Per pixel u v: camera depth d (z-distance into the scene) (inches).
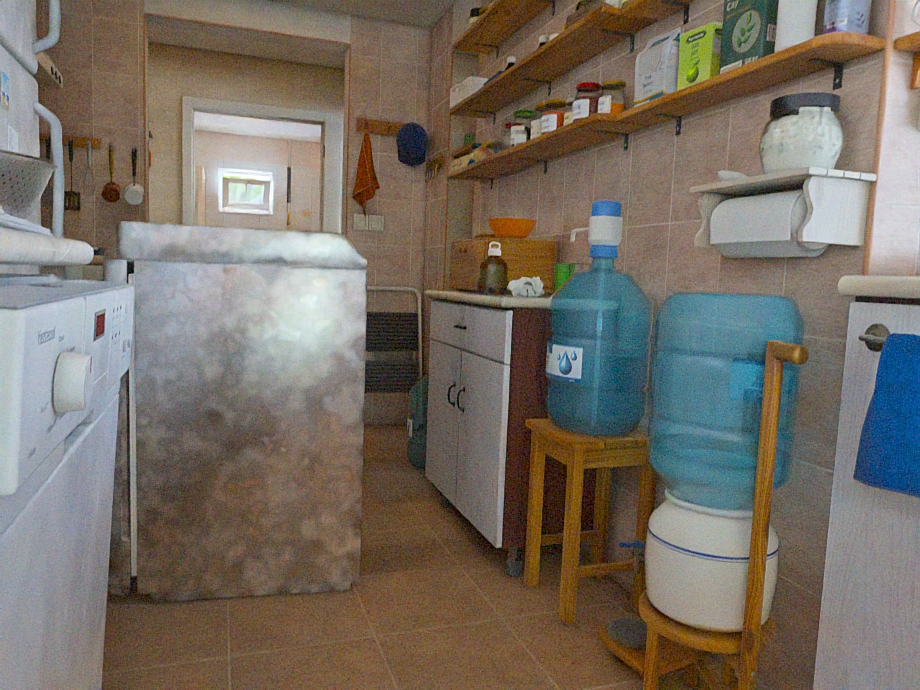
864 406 46.17
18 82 57.46
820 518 52.28
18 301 18.08
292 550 71.39
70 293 23.91
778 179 48.94
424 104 150.64
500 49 112.54
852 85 49.77
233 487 69.37
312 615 68.65
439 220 143.57
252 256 67.91
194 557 69.27
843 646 47.65
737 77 54.88
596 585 78.00
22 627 20.95
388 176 149.75
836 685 48.18
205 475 68.64
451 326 92.55
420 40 148.84
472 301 82.90
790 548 55.01
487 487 79.90
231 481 69.27
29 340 17.60
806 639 53.48
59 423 21.81
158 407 66.97
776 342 45.76
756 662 48.06
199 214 276.62
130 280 65.83
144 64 131.89
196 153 305.51
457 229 140.63
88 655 34.55
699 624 50.21
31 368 17.99
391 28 146.53
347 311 69.98
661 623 52.02
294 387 69.64
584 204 86.37
